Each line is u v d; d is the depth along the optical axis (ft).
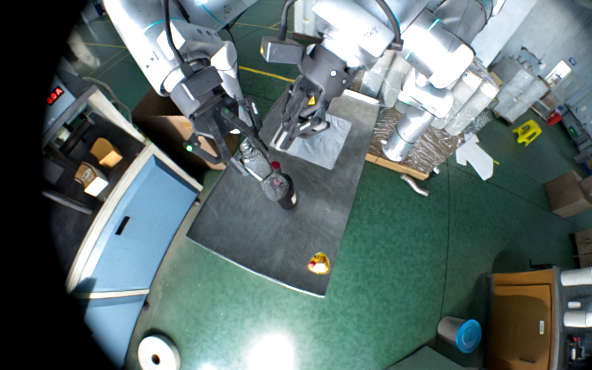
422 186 6.174
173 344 2.198
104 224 1.473
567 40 11.819
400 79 3.513
